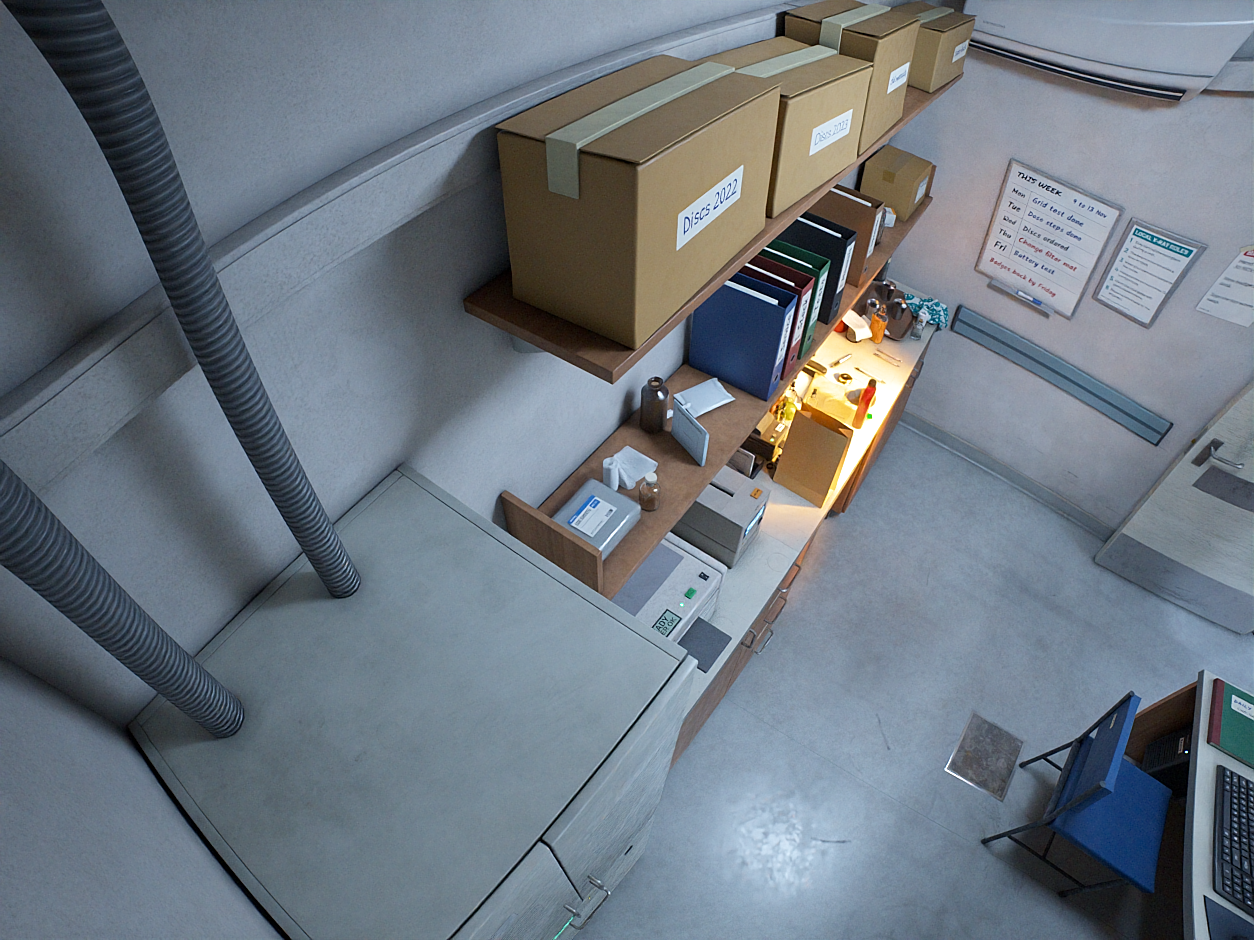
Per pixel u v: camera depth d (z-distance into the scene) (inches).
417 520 42.40
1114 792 77.33
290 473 30.60
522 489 61.29
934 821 94.78
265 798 31.00
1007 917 83.21
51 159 18.56
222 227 26.17
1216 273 82.95
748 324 67.76
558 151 31.84
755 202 43.94
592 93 36.21
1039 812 93.23
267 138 25.58
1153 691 104.70
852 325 110.57
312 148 27.91
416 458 46.73
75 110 18.44
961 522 132.03
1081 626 115.03
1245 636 110.80
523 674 36.05
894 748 103.57
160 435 28.44
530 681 35.79
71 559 20.78
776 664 114.45
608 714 34.61
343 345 36.28
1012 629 115.98
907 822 95.22
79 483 25.27
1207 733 72.18
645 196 31.83
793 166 46.63
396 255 36.19
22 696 23.56
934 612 119.38
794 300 64.93
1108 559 120.97
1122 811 75.57
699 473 67.33
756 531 86.42
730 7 48.64
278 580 39.58
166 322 24.31
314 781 31.85
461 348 45.06
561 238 36.10
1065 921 82.06
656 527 63.43
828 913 87.02
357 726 33.95
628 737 33.96
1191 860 63.19
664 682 35.83
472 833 30.57
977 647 114.23
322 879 28.52
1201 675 77.76
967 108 93.78
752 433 94.95
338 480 41.11
